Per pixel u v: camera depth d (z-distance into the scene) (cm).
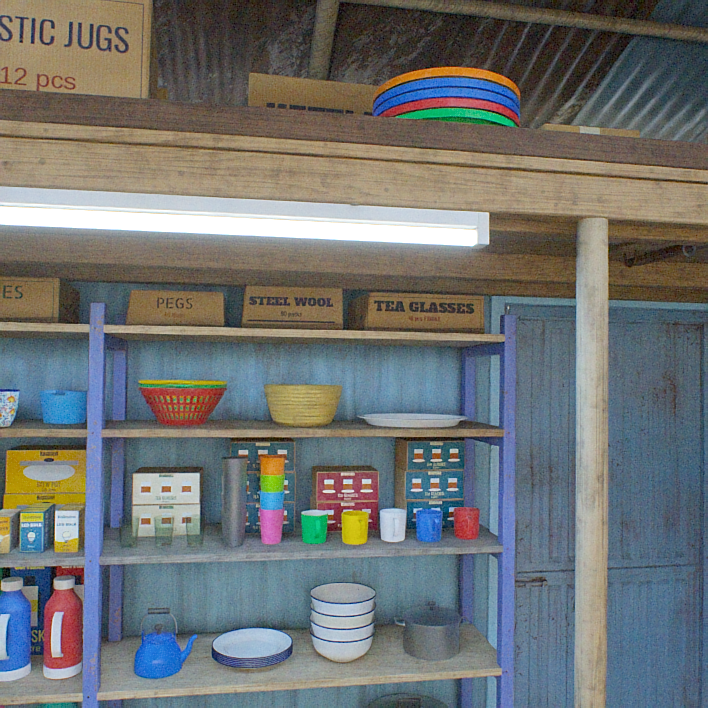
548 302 247.6
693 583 264.8
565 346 258.0
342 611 197.7
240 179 112.0
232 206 112.1
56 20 114.9
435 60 228.3
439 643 204.0
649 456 263.7
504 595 200.1
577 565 123.0
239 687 186.6
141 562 183.1
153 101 109.0
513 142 119.3
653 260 194.8
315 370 233.8
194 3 202.8
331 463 233.4
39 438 217.5
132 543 196.4
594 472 121.3
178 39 215.0
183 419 197.8
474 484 237.0
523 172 120.5
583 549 121.8
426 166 117.5
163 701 221.8
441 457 221.7
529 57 228.2
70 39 115.2
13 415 185.0
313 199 114.1
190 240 185.7
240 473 195.0
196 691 184.7
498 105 127.9
